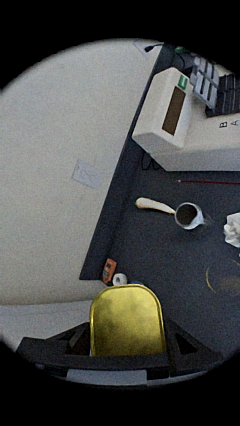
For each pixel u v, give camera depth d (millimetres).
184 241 463
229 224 389
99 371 66
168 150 432
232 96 316
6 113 361
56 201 506
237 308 324
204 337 350
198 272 411
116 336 113
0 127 360
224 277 364
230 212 395
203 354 85
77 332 104
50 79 412
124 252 616
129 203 672
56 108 447
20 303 472
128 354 107
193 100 406
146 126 382
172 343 98
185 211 409
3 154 381
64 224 538
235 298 334
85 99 502
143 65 636
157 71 678
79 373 64
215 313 353
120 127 622
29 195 447
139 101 663
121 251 628
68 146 498
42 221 486
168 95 378
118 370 66
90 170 563
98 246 632
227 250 377
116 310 121
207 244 415
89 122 530
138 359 69
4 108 353
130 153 660
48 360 68
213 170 439
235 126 312
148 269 521
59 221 524
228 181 418
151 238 546
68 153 503
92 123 538
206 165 424
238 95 306
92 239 616
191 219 452
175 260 466
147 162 663
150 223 566
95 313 119
